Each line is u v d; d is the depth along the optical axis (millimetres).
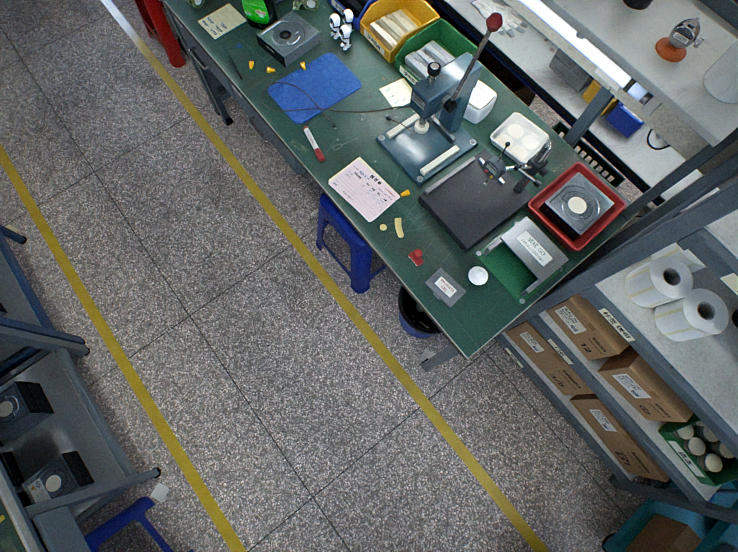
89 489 1243
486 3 1485
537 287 1146
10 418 1420
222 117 2146
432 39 1395
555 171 1271
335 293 1923
